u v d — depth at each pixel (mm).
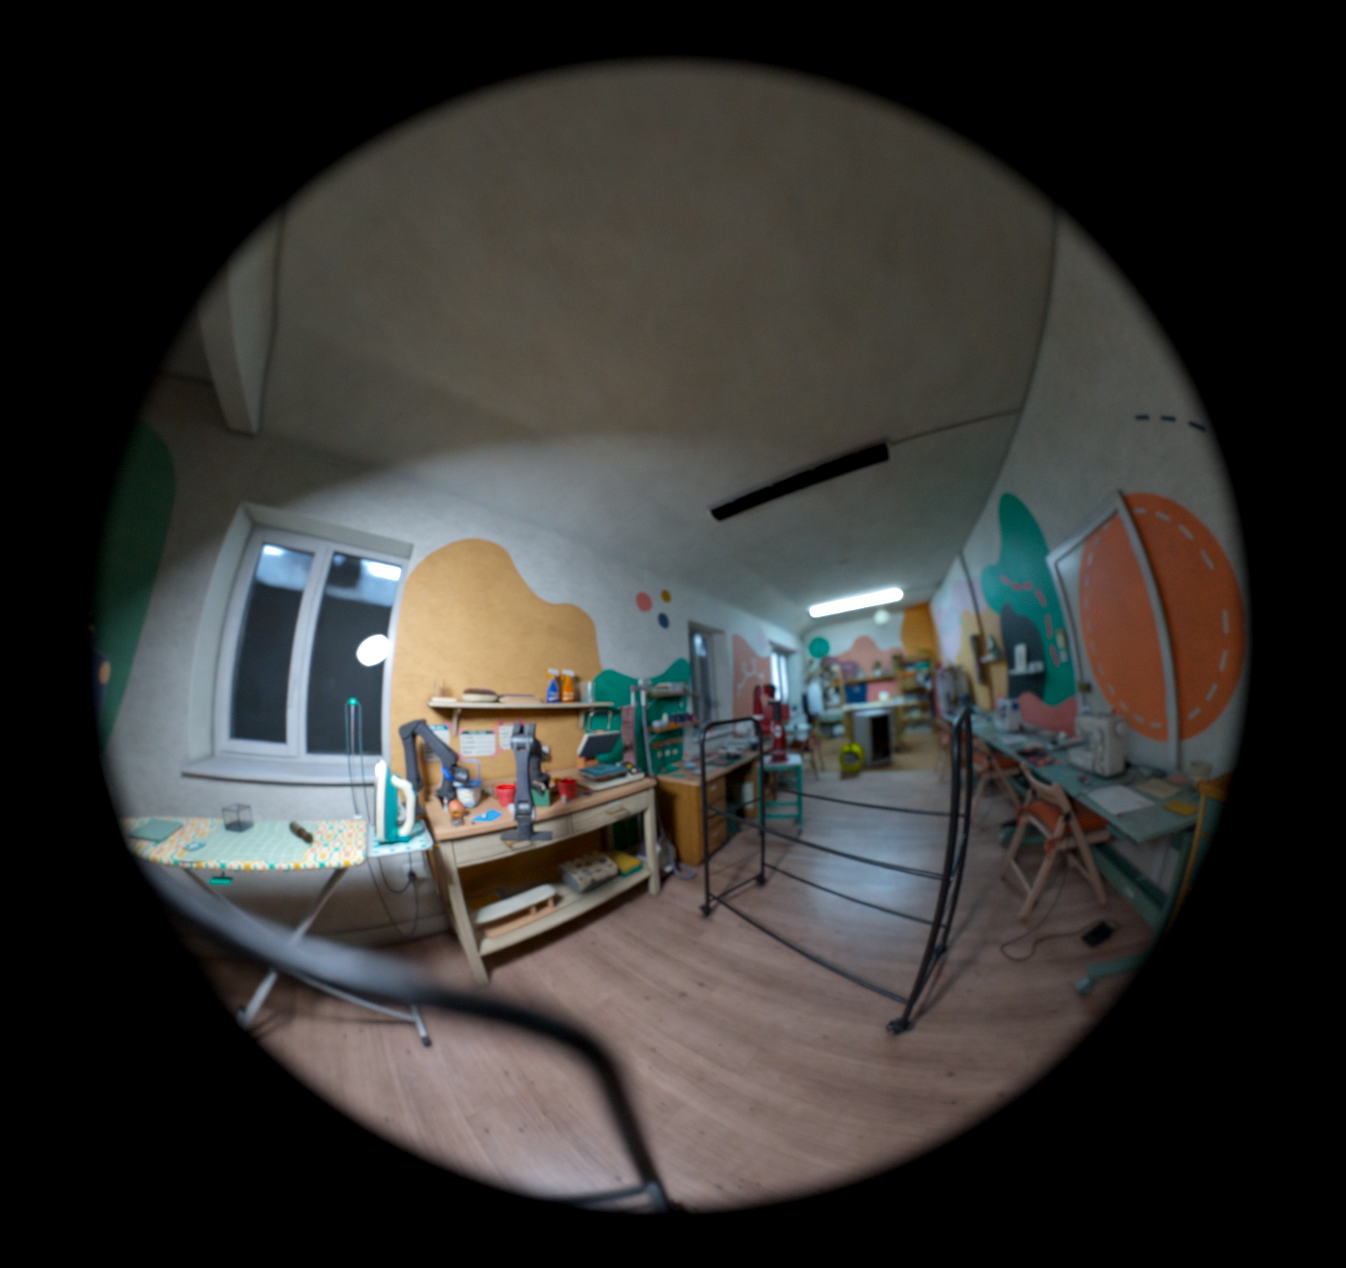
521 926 923
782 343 954
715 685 3986
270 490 587
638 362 1086
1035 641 1428
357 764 1005
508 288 609
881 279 523
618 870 1531
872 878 1314
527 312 740
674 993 730
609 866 1450
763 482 2040
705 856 1365
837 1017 460
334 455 857
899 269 448
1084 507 613
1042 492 954
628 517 2309
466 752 1352
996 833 1162
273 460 568
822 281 614
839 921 1029
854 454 1597
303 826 438
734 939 1065
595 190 300
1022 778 1394
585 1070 55
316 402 603
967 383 847
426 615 1312
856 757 3800
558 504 1944
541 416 1337
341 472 909
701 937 1108
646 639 2715
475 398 1106
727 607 4169
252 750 533
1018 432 953
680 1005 661
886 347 840
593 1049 65
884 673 6141
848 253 461
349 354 552
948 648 4243
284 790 554
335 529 950
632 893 1554
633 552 2673
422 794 1101
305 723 825
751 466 1871
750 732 3377
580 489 1918
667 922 1252
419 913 836
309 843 382
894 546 2933
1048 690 1247
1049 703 1226
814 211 333
